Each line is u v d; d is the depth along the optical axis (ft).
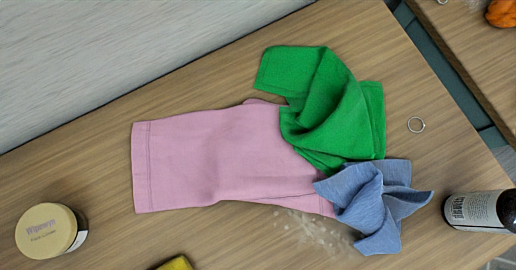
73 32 1.071
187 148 1.502
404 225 1.454
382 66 1.624
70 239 1.270
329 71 1.584
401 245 1.434
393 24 1.678
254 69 1.608
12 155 1.491
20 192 1.455
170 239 1.422
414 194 1.413
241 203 1.462
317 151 1.470
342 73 1.554
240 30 1.601
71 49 1.136
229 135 1.489
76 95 1.394
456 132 1.555
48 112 1.401
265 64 1.604
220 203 1.460
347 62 1.625
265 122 1.488
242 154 1.455
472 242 1.443
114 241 1.416
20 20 0.932
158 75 1.589
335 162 1.448
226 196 1.403
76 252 1.403
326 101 1.529
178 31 1.354
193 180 1.473
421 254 1.427
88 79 1.336
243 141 1.469
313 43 1.645
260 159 1.445
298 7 1.689
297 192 1.408
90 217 1.436
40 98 1.290
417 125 1.559
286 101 1.574
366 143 1.478
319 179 1.445
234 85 1.587
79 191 1.460
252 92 1.581
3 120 1.296
